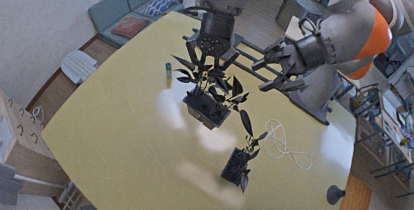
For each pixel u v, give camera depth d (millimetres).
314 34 295
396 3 155
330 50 264
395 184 1368
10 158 582
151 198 641
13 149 601
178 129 789
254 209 647
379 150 1327
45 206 880
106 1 1707
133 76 903
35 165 823
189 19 1176
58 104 1593
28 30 1044
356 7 191
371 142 1385
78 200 1121
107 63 936
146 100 842
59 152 669
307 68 312
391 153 1309
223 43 371
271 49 376
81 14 1616
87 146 706
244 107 869
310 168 742
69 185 1192
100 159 688
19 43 1008
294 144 797
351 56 249
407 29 207
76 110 782
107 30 1922
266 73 990
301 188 694
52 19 1272
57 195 1157
